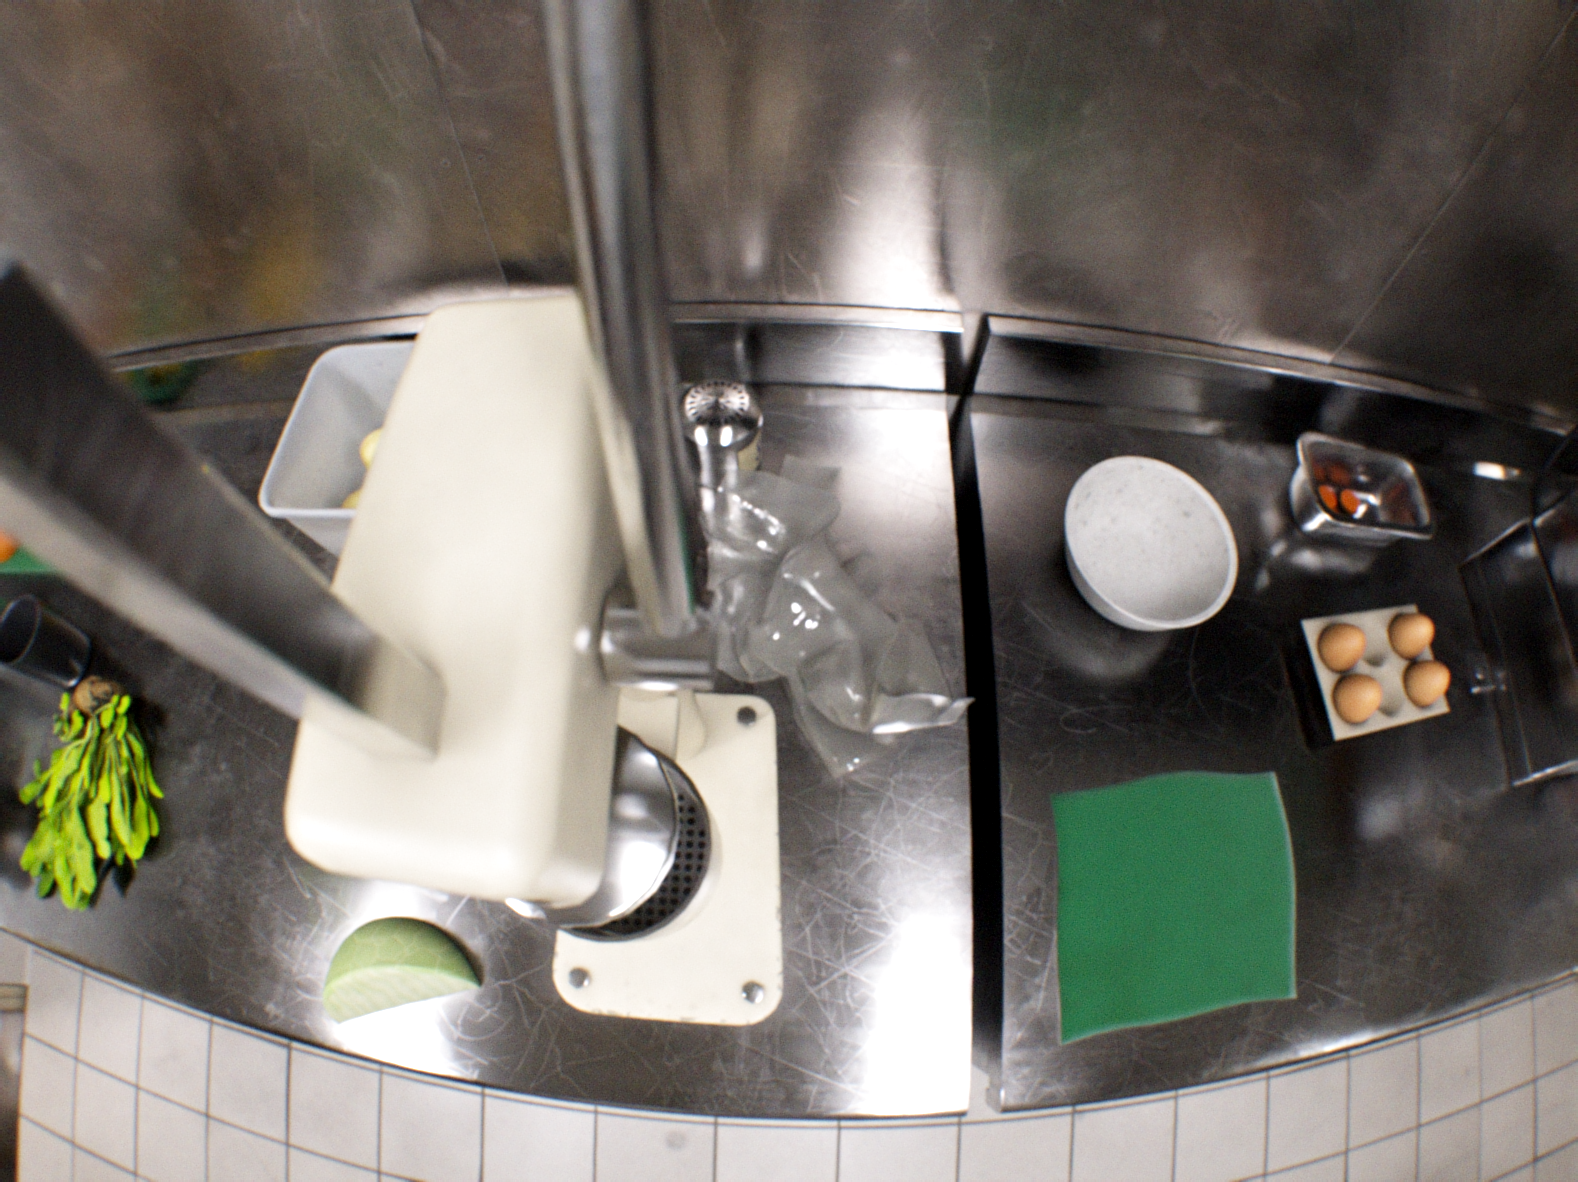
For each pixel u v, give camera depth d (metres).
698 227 0.572
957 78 0.439
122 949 0.482
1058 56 0.414
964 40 0.411
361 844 0.142
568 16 0.079
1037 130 0.472
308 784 0.145
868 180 0.526
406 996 0.480
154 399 0.697
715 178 0.527
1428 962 0.495
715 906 0.523
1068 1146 1.138
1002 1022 0.502
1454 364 0.614
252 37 0.366
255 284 0.589
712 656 0.196
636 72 0.089
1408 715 0.573
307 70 0.401
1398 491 0.665
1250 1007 0.494
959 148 0.494
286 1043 1.169
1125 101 0.438
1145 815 0.565
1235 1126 1.129
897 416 0.724
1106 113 0.450
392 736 0.130
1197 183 0.491
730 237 0.582
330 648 0.109
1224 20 0.363
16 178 0.410
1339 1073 1.154
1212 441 0.724
